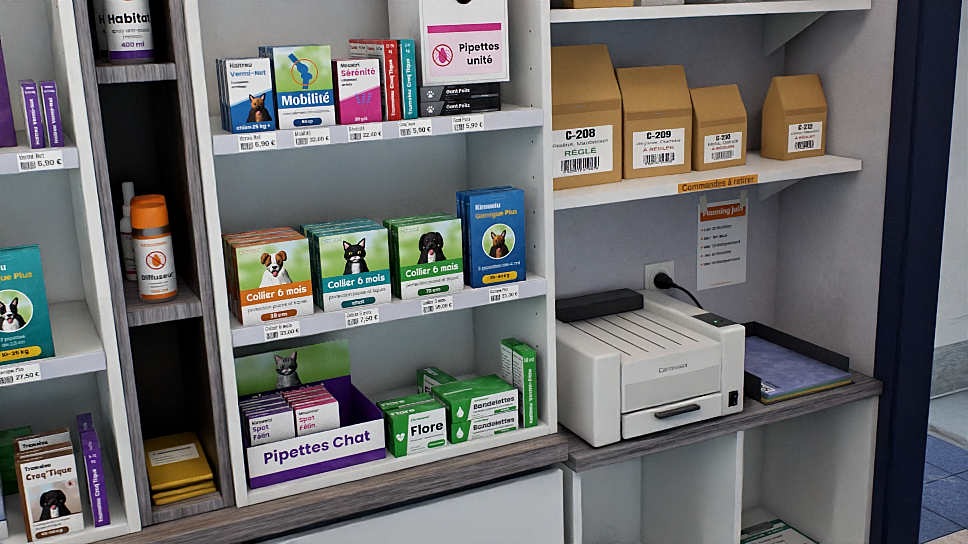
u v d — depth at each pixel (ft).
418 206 6.716
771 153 7.376
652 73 6.761
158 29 5.199
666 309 7.154
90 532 5.132
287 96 5.139
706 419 6.728
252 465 5.495
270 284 5.304
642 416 6.434
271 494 5.521
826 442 7.861
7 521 5.190
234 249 5.203
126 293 5.375
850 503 7.716
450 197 6.804
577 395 6.460
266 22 6.035
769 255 8.198
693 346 6.572
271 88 5.088
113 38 4.874
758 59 7.734
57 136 4.763
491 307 6.761
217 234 5.095
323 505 5.534
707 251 7.906
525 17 5.785
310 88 5.177
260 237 5.413
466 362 7.127
